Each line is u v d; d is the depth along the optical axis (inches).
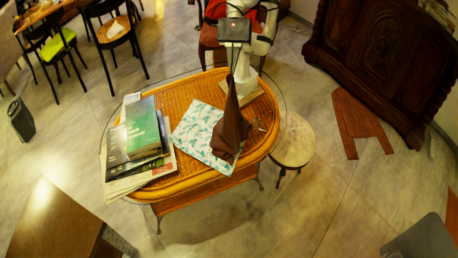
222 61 78.14
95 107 71.04
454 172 53.31
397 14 46.71
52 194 34.20
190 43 90.13
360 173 56.31
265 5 35.25
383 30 52.97
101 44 61.44
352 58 67.22
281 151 46.61
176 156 37.30
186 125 40.05
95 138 63.52
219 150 36.02
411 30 45.37
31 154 59.48
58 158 59.04
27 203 32.44
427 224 25.36
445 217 44.97
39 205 32.61
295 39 92.57
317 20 70.77
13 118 53.65
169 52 86.98
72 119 68.17
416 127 55.69
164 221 50.24
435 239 23.10
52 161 58.32
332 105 70.74
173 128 40.69
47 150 60.64
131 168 33.60
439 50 41.02
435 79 45.66
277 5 33.90
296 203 52.53
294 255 45.65
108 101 72.45
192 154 36.65
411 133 56.14
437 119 62.67
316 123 66.38
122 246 39.25
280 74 78.88
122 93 74.43
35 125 67.00
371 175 55.76
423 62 47.32
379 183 54.18
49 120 68.23
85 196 52.65
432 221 24.45
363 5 56.46
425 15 38.91
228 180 49.91
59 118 68.63
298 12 99.54
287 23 100.49
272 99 44.49
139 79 78.27
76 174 56.23
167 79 77.69
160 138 36.87
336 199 52.53
